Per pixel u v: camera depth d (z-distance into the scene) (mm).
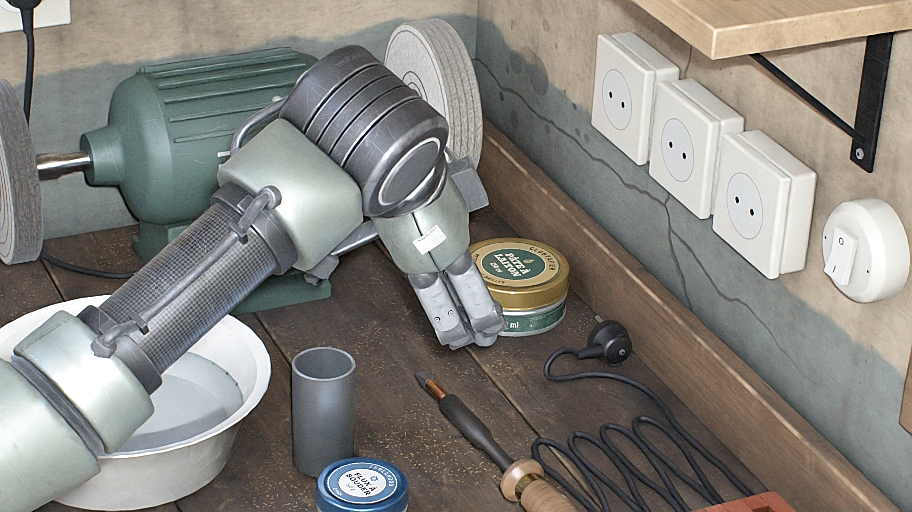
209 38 1879
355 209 1125
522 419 1656
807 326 1533
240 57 1771
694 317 1670
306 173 1109
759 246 1511
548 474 1587
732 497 1572
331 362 1574
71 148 1871
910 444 1436
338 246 1276
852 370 1487
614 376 1708
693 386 1662
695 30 1211
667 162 1617
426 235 1237
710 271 1654
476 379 1706
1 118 1646
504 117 1971
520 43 1909
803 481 1529
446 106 1784
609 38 1682
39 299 1794
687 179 1592
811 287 1519
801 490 1534
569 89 1832
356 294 1822
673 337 1679
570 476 1588
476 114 1793
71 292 1807
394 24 1954
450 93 1783
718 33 1193
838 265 1417
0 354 1591
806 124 1486
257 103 1730
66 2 1767
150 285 1092
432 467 1592
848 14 1228
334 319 1782
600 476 1582
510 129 1964
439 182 1233
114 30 1835
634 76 1643
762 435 1573
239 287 1108
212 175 1718
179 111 1706
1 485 1032
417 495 1559
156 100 1706
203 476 1539
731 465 1610
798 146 1501
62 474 1056
